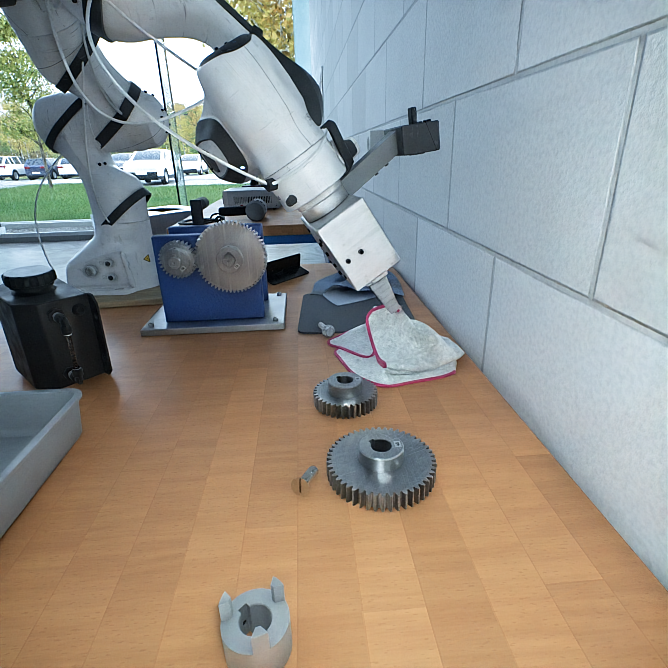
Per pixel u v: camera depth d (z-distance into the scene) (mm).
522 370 513
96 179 880
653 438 321
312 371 607
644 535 335
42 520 367
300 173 487
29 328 540
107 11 512
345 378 530
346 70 2080
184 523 360
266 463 428
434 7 760
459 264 703
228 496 387
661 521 318
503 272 549
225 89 452
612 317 357
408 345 599
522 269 501
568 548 328
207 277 719
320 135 493
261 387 569
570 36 393
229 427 486
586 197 382
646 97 311
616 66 339
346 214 490
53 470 422
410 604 291
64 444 438
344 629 276
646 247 318
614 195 348
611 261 355
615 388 358
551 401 455
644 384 327
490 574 310
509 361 545
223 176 557
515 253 515
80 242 6657
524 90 476
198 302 758
